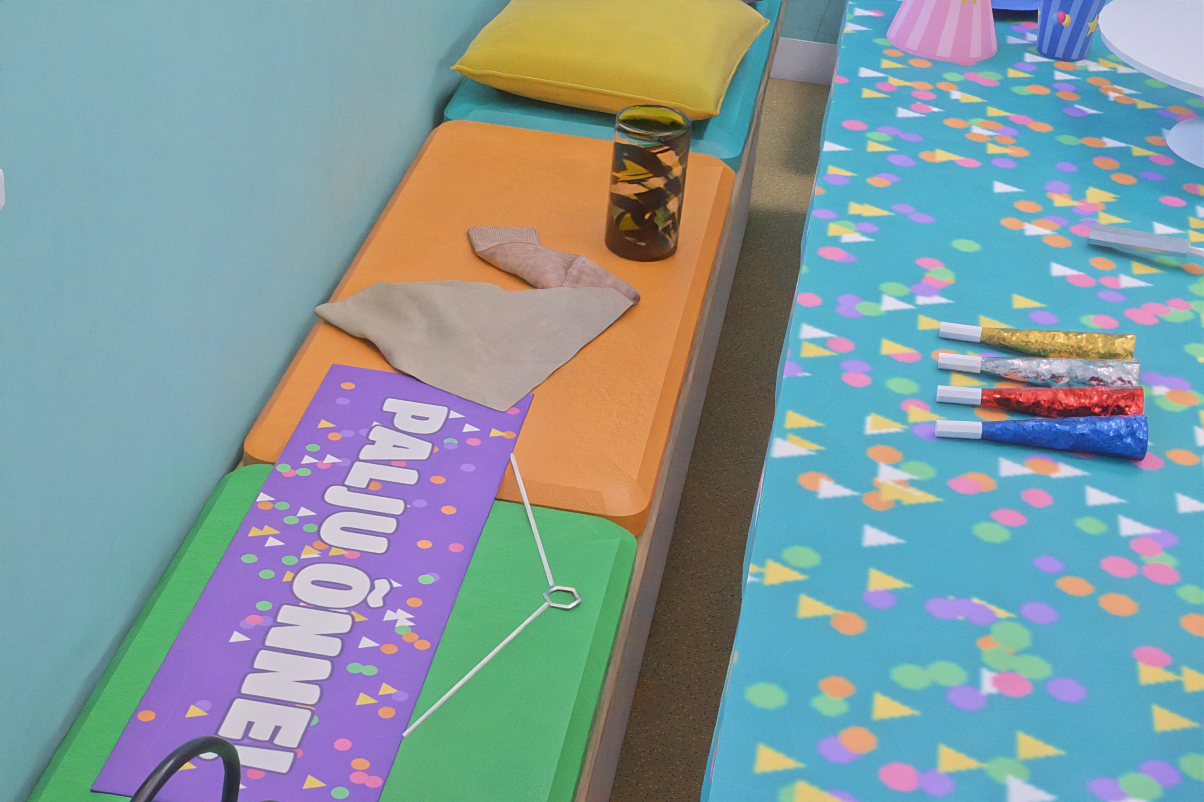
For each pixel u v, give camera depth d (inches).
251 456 73.70
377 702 61.33
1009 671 48.80
